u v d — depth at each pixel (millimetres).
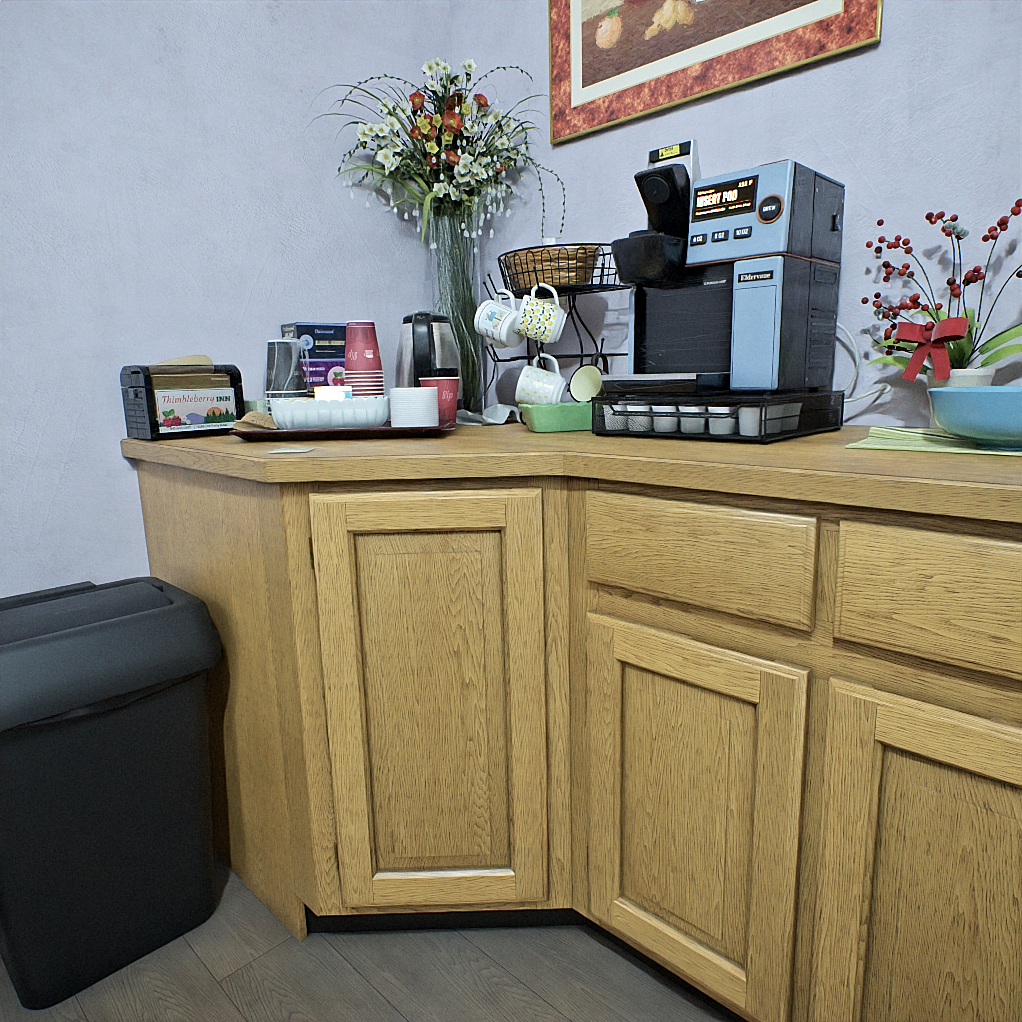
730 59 1465
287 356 1557
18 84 1336
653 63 1584
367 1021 1170
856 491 795
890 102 1294
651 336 1334
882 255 1342
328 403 1374
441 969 1269
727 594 933
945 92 1235
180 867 1331
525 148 1894
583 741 1186
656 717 1047
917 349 1191
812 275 1225
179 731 1286
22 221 1365
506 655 1159
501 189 1975
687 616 1006
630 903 1151
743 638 950
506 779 1211
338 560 1120
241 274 1675
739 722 959
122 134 1467
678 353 1301
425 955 1300
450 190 1833
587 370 1548
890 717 812
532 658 1156
